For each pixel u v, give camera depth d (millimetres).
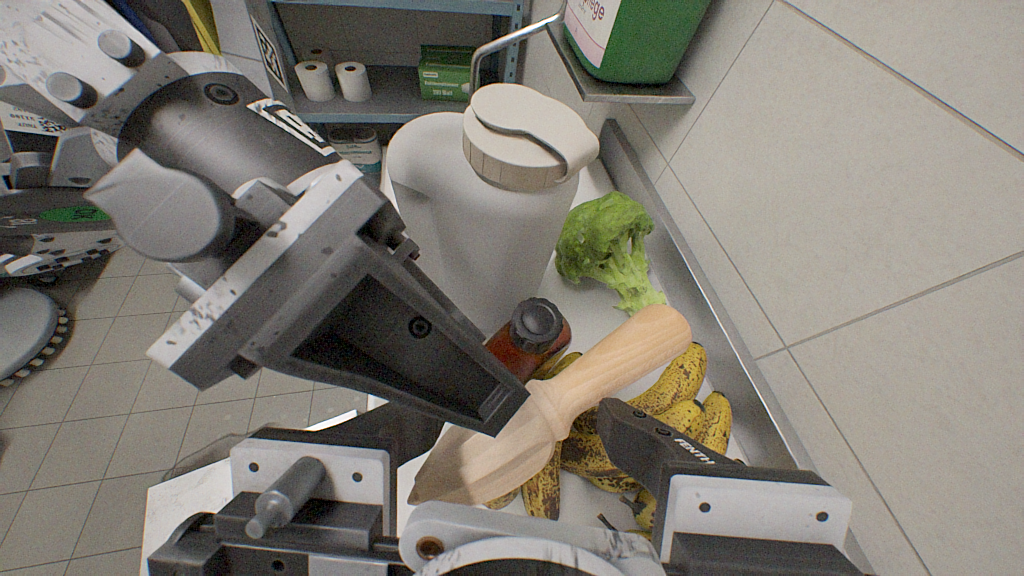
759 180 341
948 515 223
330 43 1314
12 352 1028
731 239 381
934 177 217
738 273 376
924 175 222
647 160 525
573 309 438
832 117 272
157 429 1056
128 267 1352
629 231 380
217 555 73
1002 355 195
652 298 392
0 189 117
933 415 227
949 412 219
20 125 117
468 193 216
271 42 121
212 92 94
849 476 281
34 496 932
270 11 1170
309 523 76
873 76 244
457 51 1310
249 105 99
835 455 291
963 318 210
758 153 340
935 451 227
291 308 53
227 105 96
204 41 924
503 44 645
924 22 215
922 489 236
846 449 282
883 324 251
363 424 114
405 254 168
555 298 445
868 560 272
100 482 967
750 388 349
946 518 224
